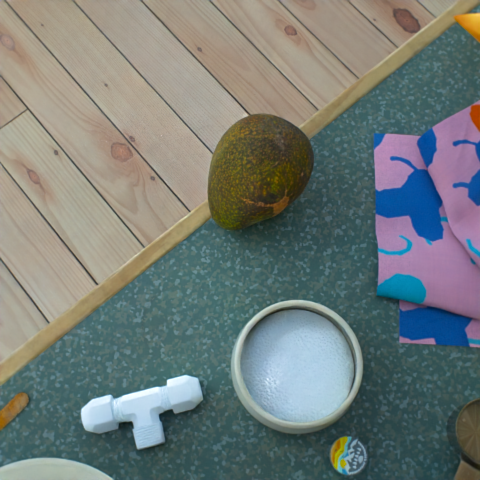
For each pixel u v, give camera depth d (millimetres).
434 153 501
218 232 507
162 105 1559
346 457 445
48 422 467
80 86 1587
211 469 456
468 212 493
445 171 495
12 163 1522
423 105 535
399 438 460
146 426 445
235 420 465
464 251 486
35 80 1585
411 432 461
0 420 466
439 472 452
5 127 1550
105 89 1574
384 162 518
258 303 490
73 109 1560
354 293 490
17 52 1609
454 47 550
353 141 527
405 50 550
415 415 464
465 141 509
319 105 1550
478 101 533
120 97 1567
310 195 514
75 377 476
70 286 1434
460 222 495
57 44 1614
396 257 481
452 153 500
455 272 477
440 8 1622
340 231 505
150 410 451
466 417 461
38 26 1630
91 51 1606
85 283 1435
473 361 474
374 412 465
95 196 1494
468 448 455
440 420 463
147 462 458
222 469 456
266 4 1635
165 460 458
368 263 497
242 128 448
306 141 452
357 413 465
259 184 442
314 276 495
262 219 477
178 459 458
